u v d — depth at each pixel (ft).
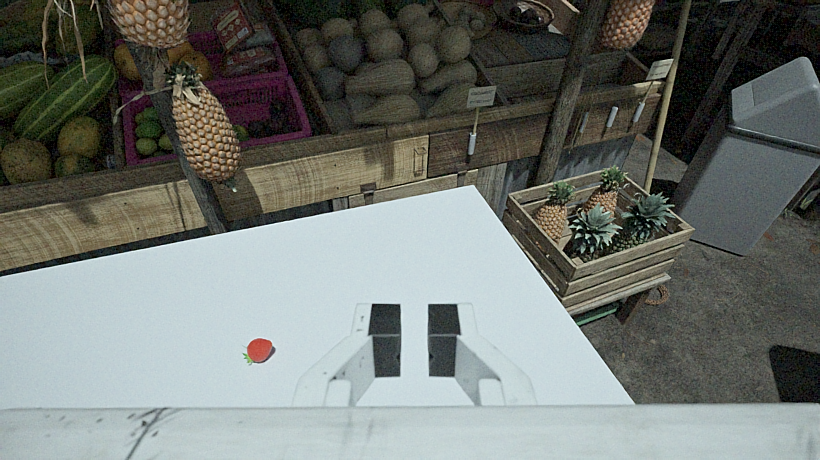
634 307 5.576
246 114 4.664
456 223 2.970
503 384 0.350
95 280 2.487
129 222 3.940
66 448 0.275
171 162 3.833
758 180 6.122
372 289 2.514
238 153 3.490
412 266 2.659
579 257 4.616
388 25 5.163
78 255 4.120
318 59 4.927
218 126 3.214
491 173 5.351
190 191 3.969
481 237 2.875
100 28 4.788
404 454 0.271
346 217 2.974
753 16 7.671
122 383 2.039
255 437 0.281
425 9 5.270
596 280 4.544
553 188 5.274
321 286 2.516
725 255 6.938
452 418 0.295
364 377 0.413
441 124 4.659
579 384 2.121
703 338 5.746
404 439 0.280
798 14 7.021
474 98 4.399
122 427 0.288
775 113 5.561
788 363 5.513
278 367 2.129
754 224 6.507
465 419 0.294
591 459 0.268
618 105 5.403
